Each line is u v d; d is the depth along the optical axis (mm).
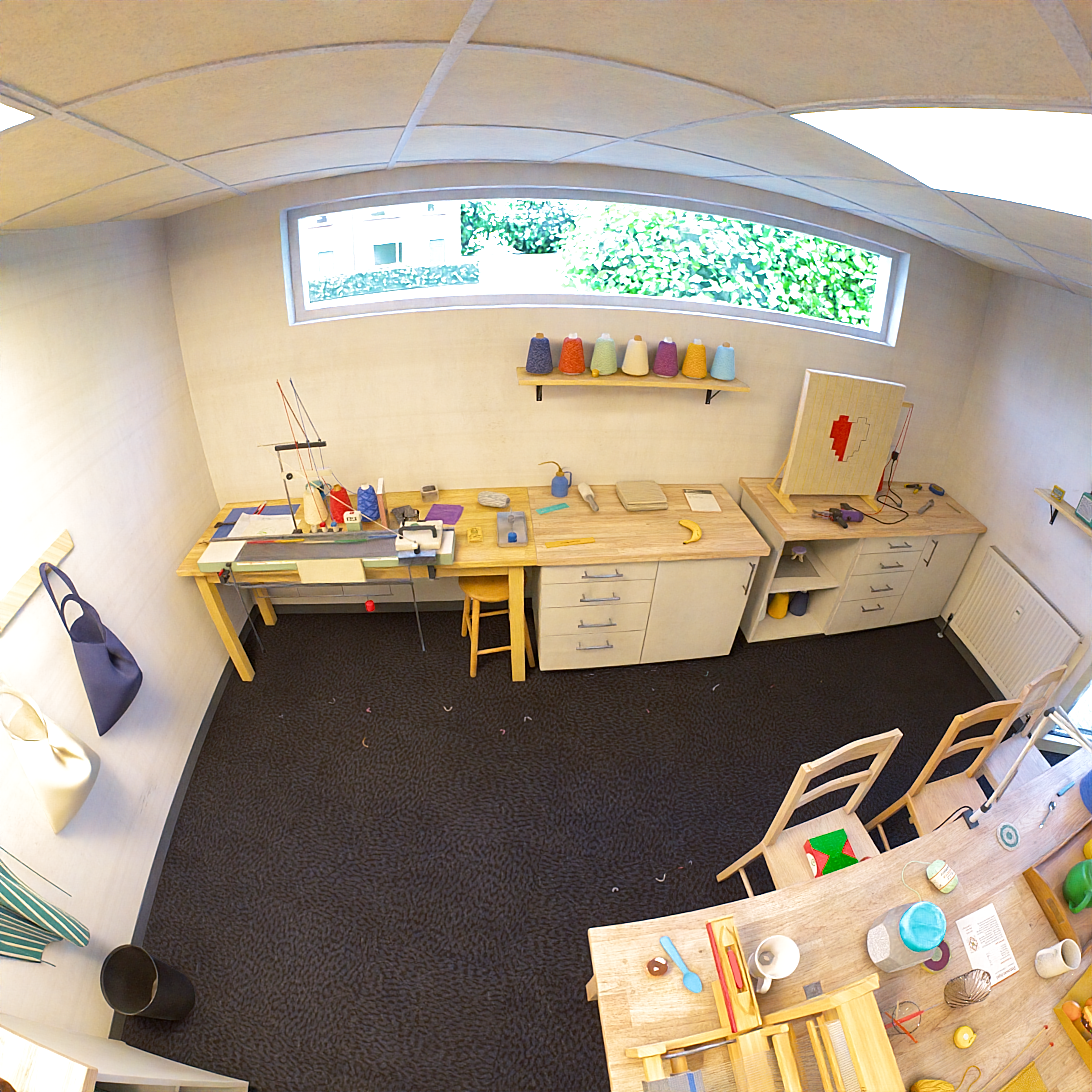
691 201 1834
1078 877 641
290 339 1938
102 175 660
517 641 2293
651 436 2386
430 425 2254
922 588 2476
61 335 1071
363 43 444
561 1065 1021
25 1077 273
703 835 1751
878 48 328
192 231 1566
